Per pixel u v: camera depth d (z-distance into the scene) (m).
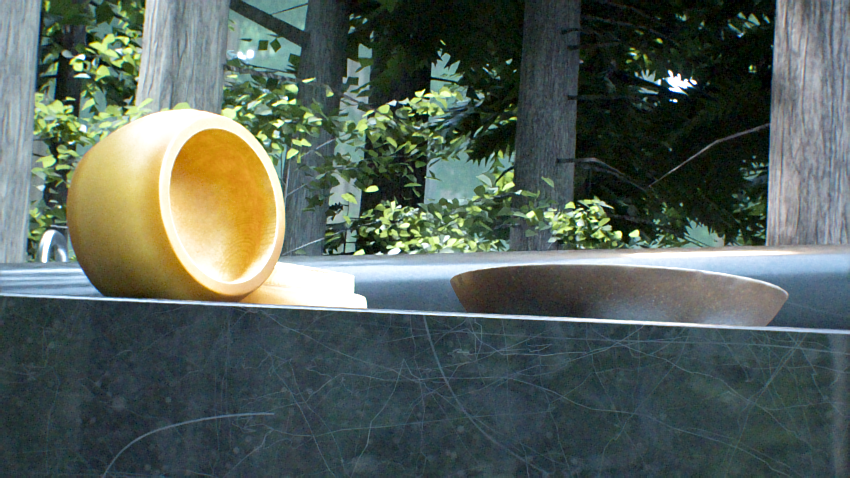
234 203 0.717
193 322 0.607
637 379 0.582
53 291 0.836
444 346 0.593
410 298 0.808
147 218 0.637
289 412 0.596
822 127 6.869
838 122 6.871
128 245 0.642
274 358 0.600
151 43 7.980
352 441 0.591
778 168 6.966
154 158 0.642
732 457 0.573
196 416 0.600
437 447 0.587
